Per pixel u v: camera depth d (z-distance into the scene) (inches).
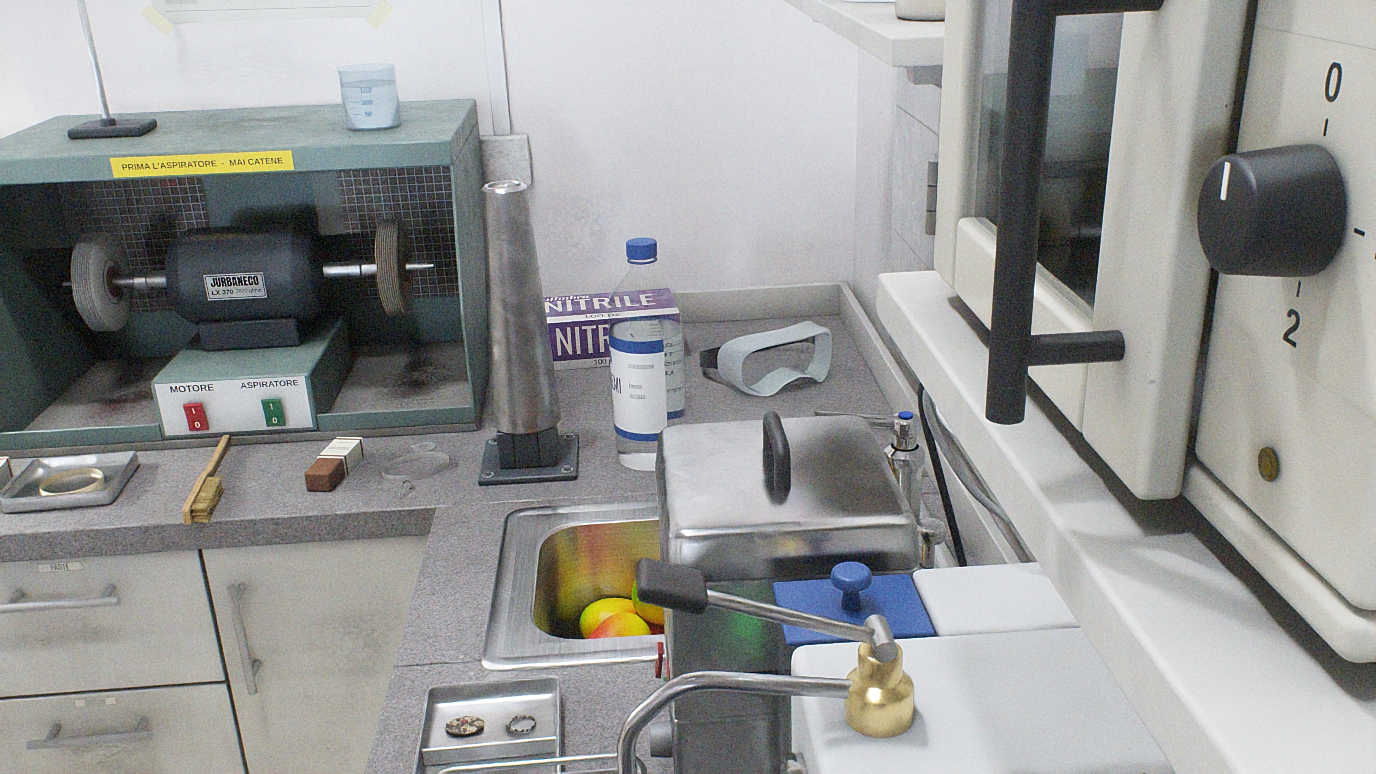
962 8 16.82
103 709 54.32
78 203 64.36
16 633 52.59
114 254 60.34
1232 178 9.30
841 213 70.51
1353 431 9.17
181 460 56.25
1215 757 9.29
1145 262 11.38
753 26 66.23
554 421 53.10
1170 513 12.53
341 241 66.03
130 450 57.29
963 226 17.43
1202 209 9.80
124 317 61.08
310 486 52.61
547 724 37.14
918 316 18.45
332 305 67.36
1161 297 11.14
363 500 51.80
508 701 38.27
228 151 54.30
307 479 52.49
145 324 67.11
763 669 30.96
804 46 66.80
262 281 57.85
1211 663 10.16
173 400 56.47
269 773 56.20
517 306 50.64
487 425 58.66
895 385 57.41
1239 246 9.25
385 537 51.98
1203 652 10.30
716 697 31.20
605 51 66.24
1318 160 9.13
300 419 57.22
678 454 33.56
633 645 40.94
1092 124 18.12
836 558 29.87
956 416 16.08
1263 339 10.35
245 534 51.02
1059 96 17.93
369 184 64.91
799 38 66.62
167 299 66.54
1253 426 10.62
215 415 56.88
